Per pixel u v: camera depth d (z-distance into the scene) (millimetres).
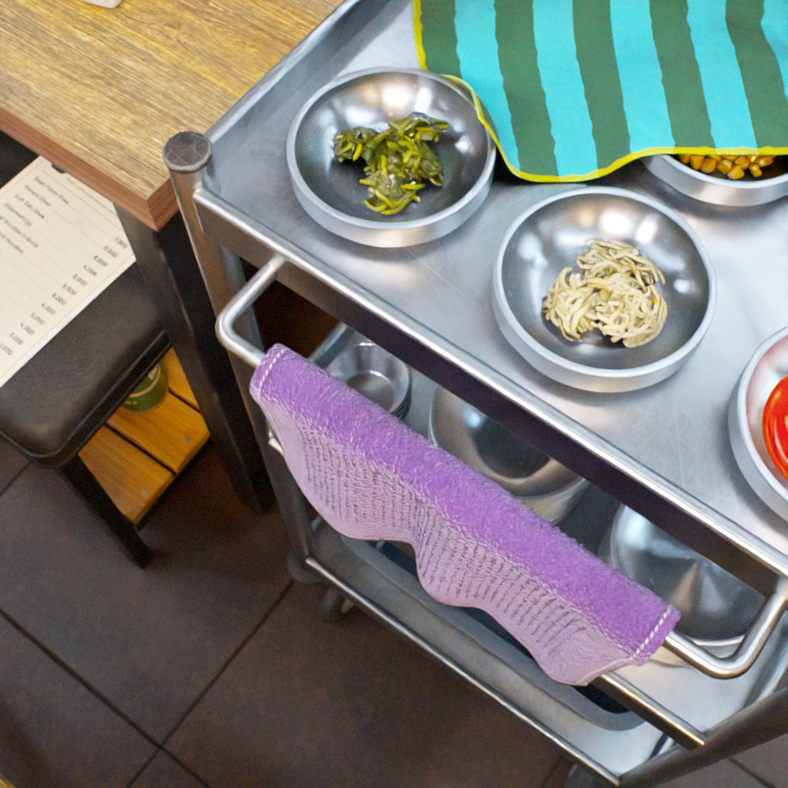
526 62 592
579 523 822
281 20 788
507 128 576
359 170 561
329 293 519
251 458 1205
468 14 575
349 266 540
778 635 779
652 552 750
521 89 589
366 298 506
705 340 517
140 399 1255
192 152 524
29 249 1036
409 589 1010
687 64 563
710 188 534
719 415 499
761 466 461
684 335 503
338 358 832
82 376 974
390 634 1301
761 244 542
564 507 749
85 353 984
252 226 526
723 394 504
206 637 1303
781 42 576
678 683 765
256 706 1264
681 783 1214
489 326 523
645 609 449
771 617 455
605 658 487
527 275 527
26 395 965
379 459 489
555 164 565
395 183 541
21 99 759
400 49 606
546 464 776
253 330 689
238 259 618
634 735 1064
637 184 560
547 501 716
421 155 542
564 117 578
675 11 576
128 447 1272
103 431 1282
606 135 559
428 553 535
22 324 997
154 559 1349
